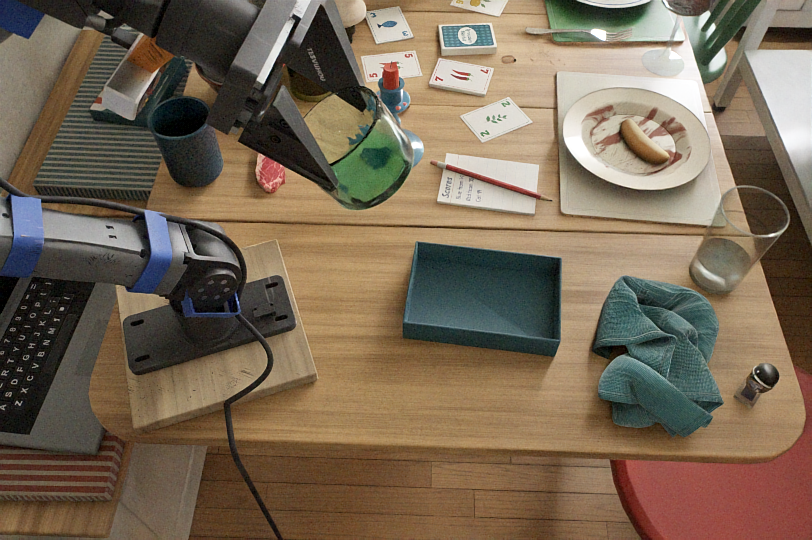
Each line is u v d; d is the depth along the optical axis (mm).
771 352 805
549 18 1160
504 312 831
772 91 1845
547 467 1491
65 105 1482
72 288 1150
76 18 433
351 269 870
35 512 991
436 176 961
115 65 1504
